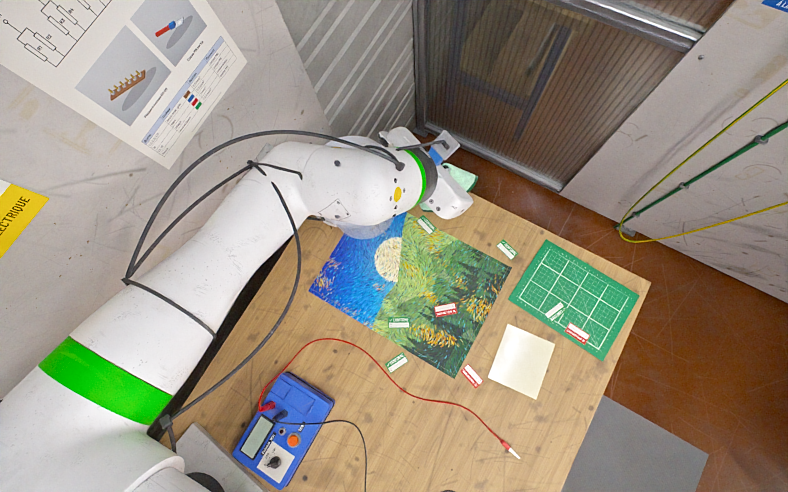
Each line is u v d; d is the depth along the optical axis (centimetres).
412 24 131.8
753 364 157.1
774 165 103.4
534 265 88.6
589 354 83.2
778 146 98.0
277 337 88.7
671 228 152.9
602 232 175.2
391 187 48.6
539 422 80.4
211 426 84.7
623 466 150.7
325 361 86.6
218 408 85.6
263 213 49.1
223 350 88.8
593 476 150.5
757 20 76.5
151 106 49.1
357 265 91.5
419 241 92.0
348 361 86.2
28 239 43.7
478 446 80.1
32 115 38.3
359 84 118.8
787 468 147.1
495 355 84.4
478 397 82.5
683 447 150.9
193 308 41.9
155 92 48.7
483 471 78.8
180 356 40.5
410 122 183.1
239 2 53.3
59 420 33.3
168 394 40.6
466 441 80.5
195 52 51.0
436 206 65.9
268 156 53.9
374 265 91.2
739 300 163.7
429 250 91.2
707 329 161.7
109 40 41.1
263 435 77.8
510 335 85.2
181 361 40.7
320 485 80.2
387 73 133.1
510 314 86.4
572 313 85.3
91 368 35.5
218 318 45.1
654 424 153.7
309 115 82.9
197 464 81.3
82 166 45.1
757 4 74.2
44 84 37.8
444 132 62.8
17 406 33.3
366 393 84.3
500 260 89.7
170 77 49.5
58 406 33.6
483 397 82.4
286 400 79.5
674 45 90.9
